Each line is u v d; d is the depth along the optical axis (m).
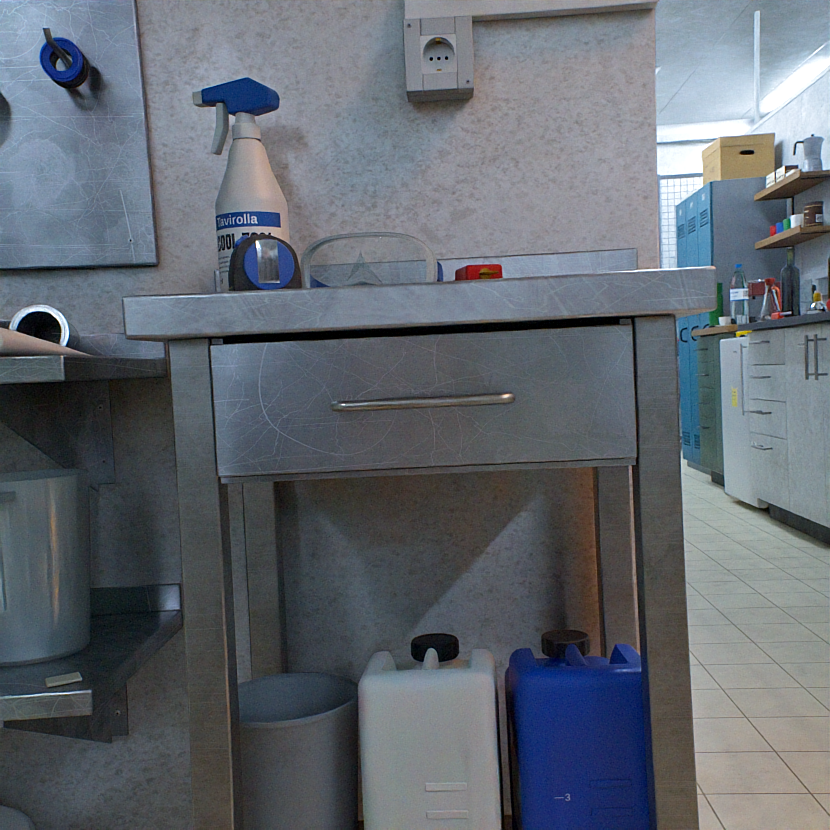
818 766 1.876
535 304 0.900
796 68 8.102
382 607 1.304
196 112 1.274
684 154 9.763
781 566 3.578
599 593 1.247
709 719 2.119
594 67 1.259
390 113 1.268
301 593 1.305
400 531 1.298
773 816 1.685
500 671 1.305
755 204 5.947
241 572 1.306
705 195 6.048
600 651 1.300
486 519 1.294
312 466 0.928
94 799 1.326
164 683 1.316
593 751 0.995
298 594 1.305
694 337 6.437
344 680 1.139
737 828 1.646
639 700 0.991
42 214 1.269
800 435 3.965
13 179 1.268
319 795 1.030
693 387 6.522
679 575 0.941
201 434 0.944
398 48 1.264
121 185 1.265
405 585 1.302
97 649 1.138
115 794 1.325
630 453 0.921
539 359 0.918
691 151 9.760
